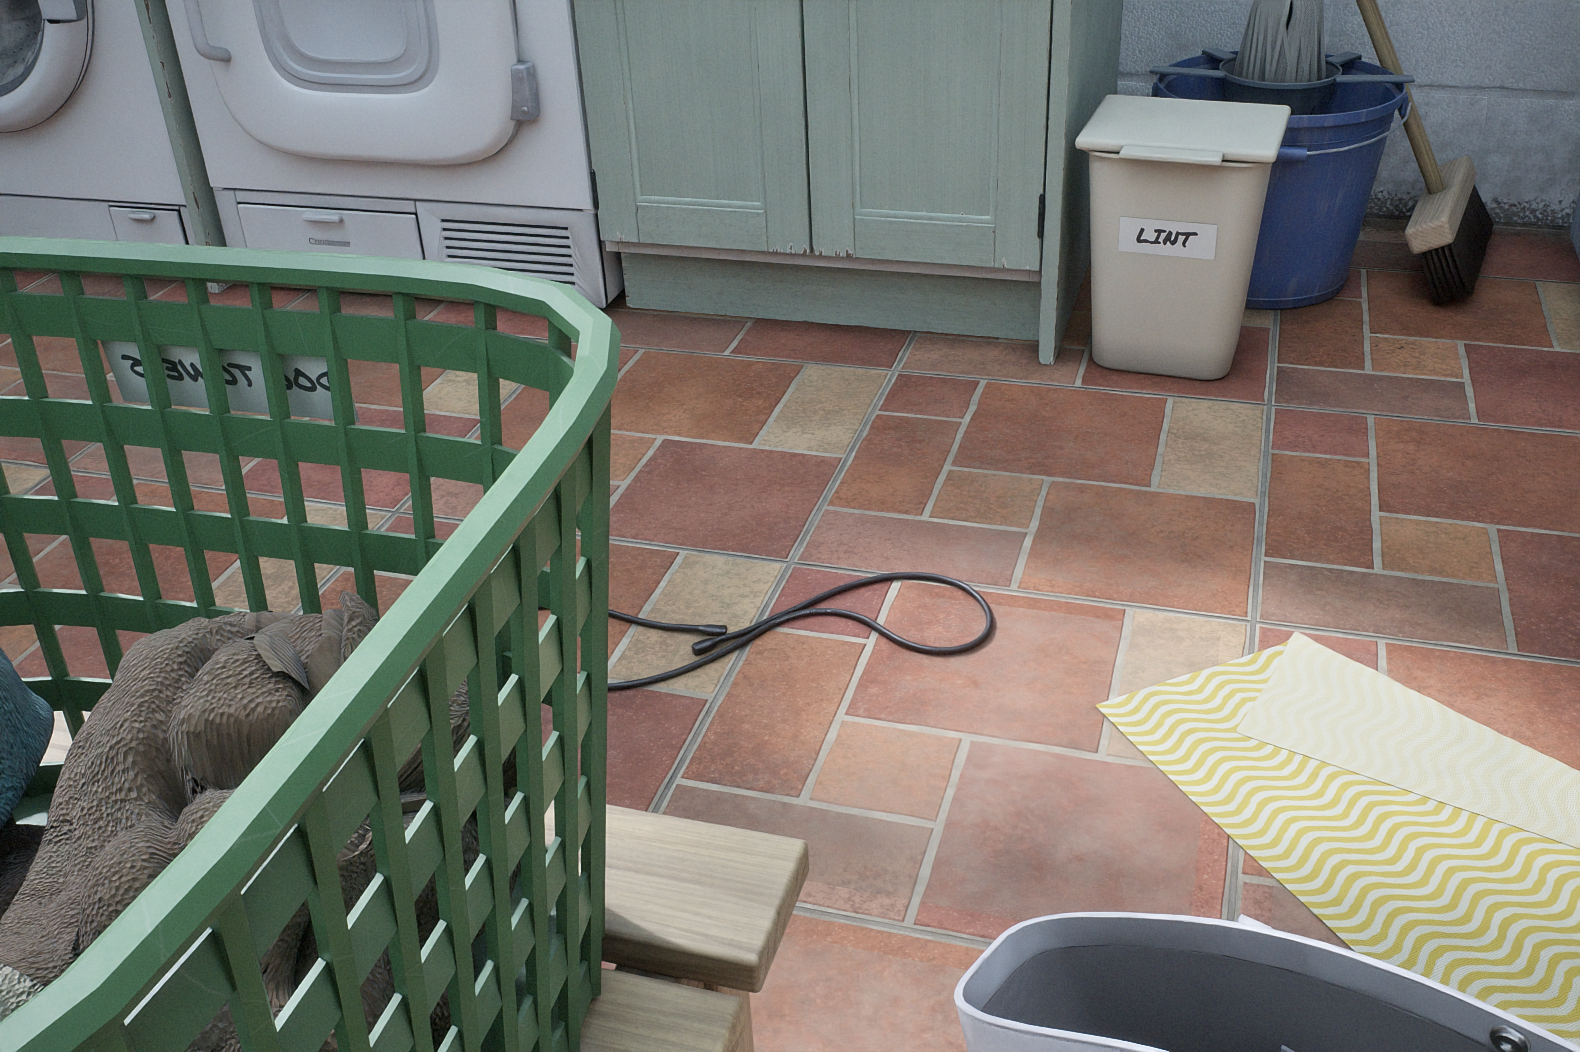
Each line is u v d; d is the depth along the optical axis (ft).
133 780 1.547
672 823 2.227
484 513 1.275
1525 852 3.699
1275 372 6.014
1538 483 5.193
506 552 1.353
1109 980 2.470
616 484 5.490
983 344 6.351
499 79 6.149
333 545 1.996
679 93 6.040
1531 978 3.367
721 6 5.804
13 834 1.783
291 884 1.059
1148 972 2.406
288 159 6.808
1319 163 6.089
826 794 4.014
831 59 5.765
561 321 1.659
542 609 4.819
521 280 1.715
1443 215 6.298
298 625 1.720
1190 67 6.757
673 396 6.069
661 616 4.755
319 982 1.137
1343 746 4.062
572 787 1.640
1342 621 4.564
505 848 1.446
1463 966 3.406
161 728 1.574
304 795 1.007
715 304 6.719
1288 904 3.603
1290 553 4.894
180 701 1.595
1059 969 2.501
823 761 4.134
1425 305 6.488
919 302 6.422
